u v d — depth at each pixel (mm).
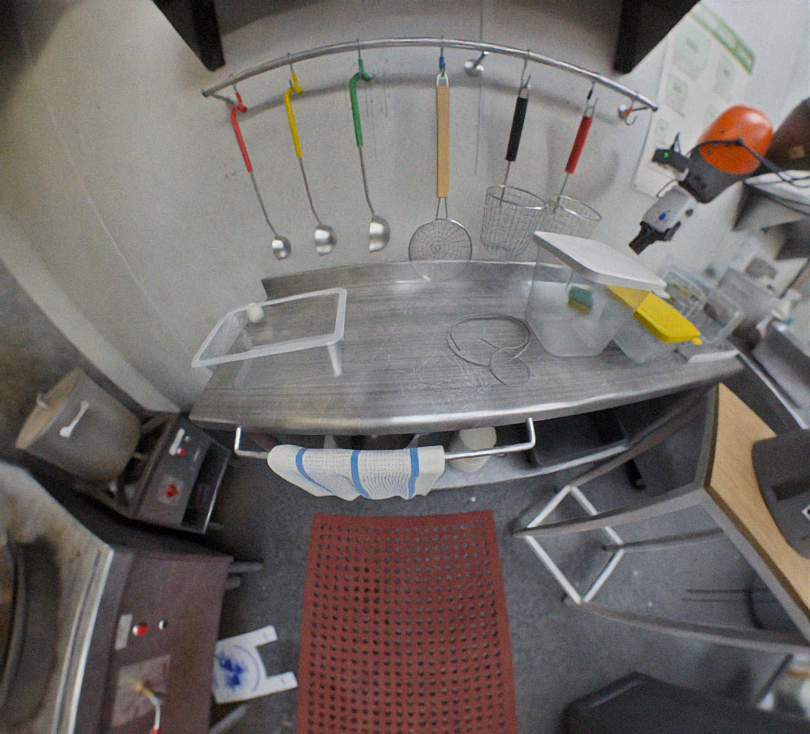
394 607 620
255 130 296
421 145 357
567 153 332
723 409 204
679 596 343
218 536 783
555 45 161
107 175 239
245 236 476
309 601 625
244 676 338
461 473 809
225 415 313
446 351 393
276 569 715
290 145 336
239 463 1069
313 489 413
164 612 225
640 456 767
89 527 197
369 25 168
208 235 453
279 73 218
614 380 317
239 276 559
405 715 290
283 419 309
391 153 370
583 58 164
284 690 332
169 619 225
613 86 161
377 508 940
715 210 295
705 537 245
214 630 323
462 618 573
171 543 414
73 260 356
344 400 330
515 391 322
